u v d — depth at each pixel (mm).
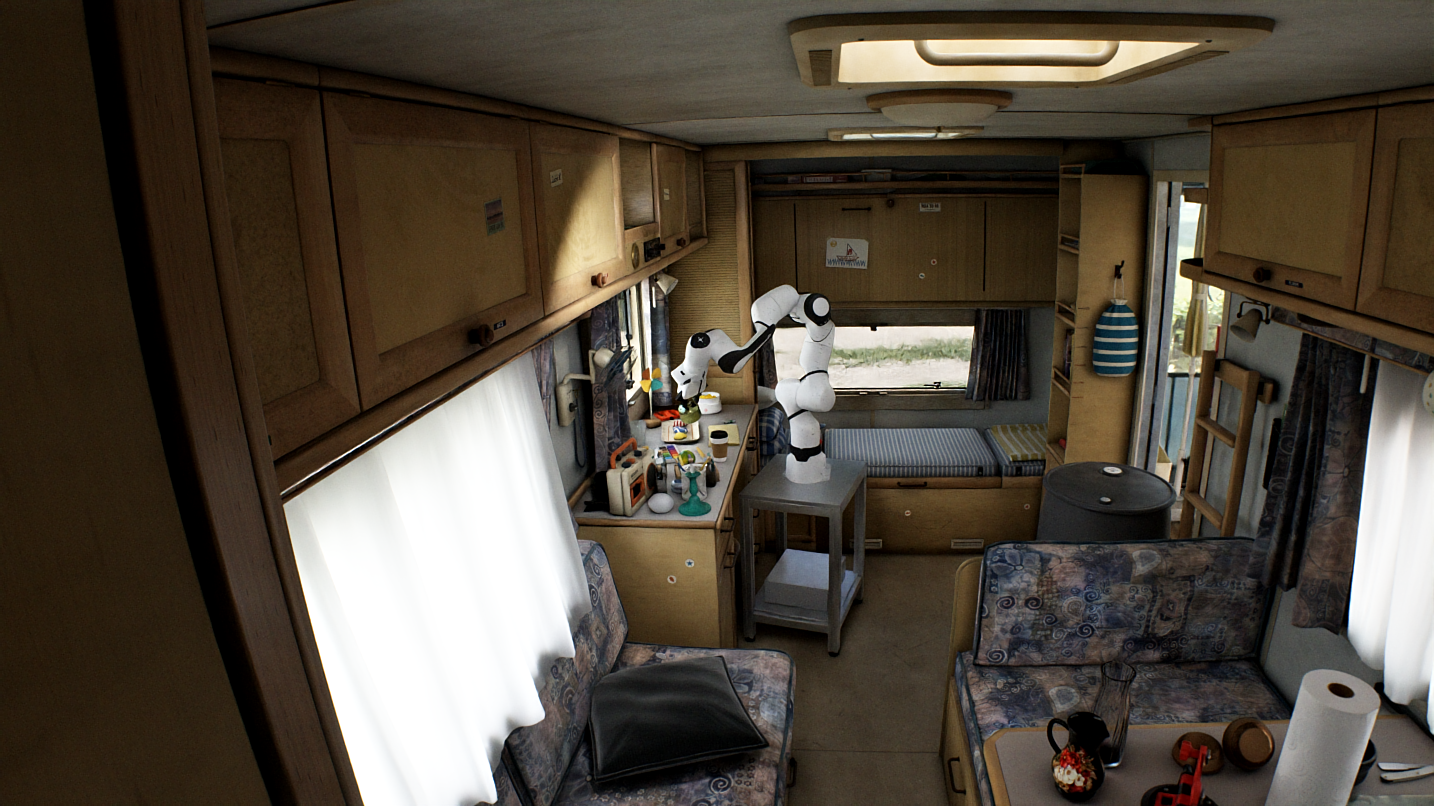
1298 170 1385
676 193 2740
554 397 2349
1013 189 3836
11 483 96
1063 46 1074
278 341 723
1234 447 2010
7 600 94
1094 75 1065
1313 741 1078
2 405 95
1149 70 897
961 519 3635
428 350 1013
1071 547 2035
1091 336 2987
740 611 3303
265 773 152
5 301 95
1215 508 2304
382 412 897
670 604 2423
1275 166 1469
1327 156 1285
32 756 96
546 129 1438
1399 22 623
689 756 1712
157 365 126
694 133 2449
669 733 1725
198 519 134
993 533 3631
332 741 167
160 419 130
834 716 2587
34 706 97
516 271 1332
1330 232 1293
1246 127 1562
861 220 3822
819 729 2525
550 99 1289
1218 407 2292
